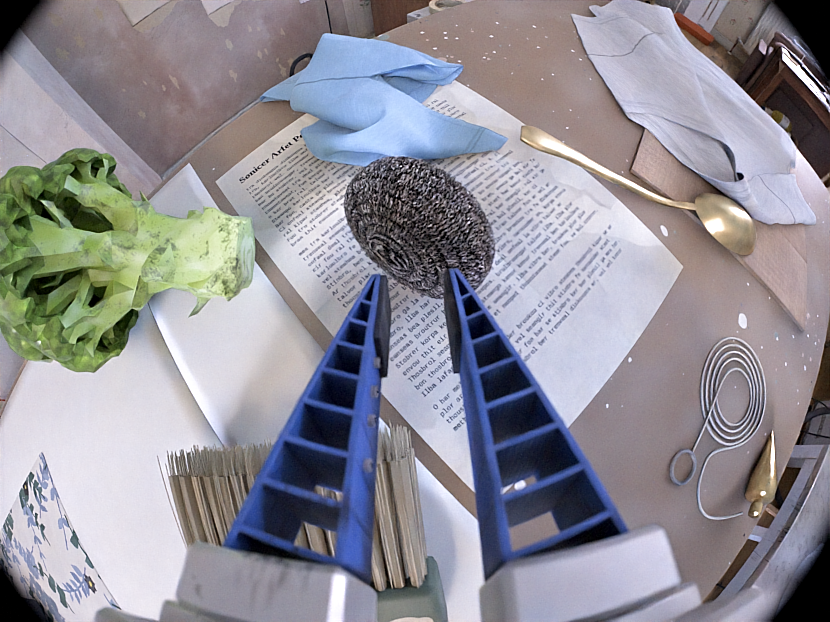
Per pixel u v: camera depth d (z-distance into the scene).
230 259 0.149
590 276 0.186
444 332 0.182
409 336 0.183
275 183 0.219
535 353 0.176
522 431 0.073
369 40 0.229
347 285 0.193
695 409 0.158
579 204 0.200
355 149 0.197
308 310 0.191
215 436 0.172
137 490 0.162
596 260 0.189
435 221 0.121
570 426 0.164
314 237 0.204
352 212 0.150
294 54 1.085
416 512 0.132
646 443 0.156
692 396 0.160
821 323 0.158
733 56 1.426
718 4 1.156
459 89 0.236
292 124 0.235
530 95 0.232
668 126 0.215
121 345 0.158
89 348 0.131
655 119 0.217
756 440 0.144
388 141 0.192
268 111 0.244
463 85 0.237
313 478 0.068
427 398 0.173
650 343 0.172
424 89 0.235
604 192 0.202
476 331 0.090
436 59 0.236
